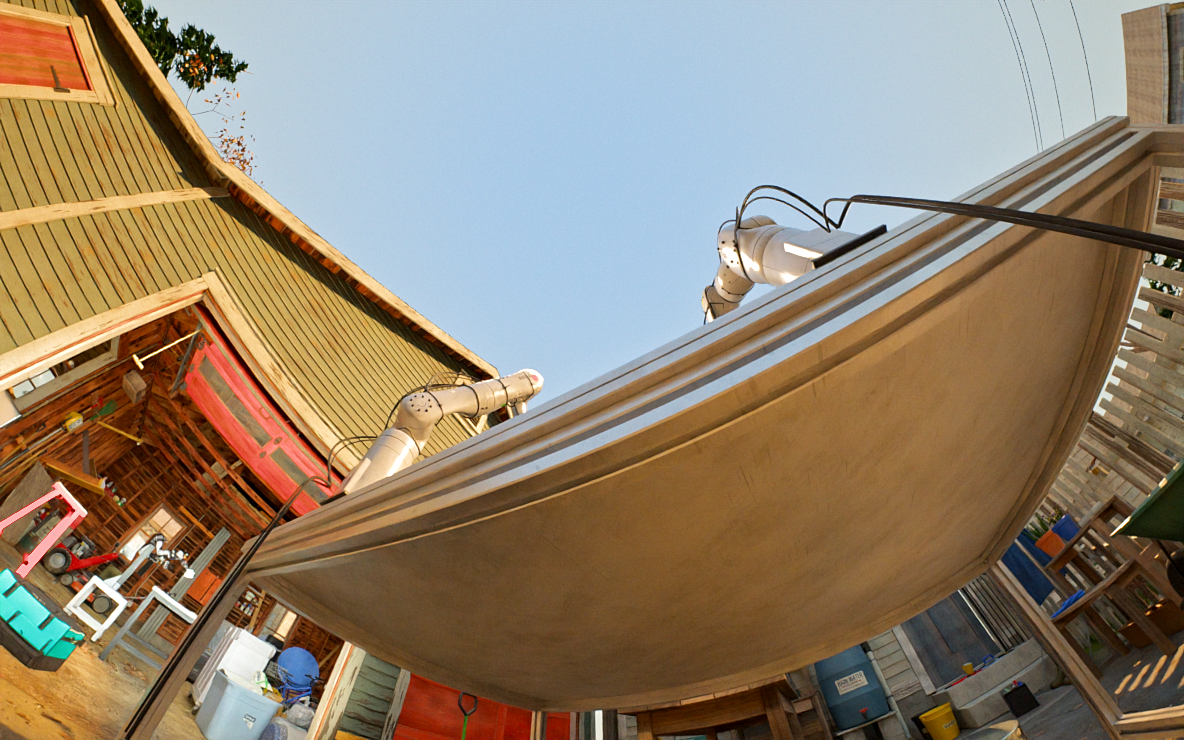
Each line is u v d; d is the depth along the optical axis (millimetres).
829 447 294
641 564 378
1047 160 145
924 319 181
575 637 517
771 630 566
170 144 1193
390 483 334
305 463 2533
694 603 448
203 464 3241
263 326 1857
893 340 189
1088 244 170
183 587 2852
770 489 318
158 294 1093
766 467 302
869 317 182
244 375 1684
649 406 244
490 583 409
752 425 219
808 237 328
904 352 244
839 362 201
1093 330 218
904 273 194
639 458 238
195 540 3552
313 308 2396
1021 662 996
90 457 1896
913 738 1260
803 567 417
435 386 806
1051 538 953
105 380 1572
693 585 415
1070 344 238
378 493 328
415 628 549
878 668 1987
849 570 448
